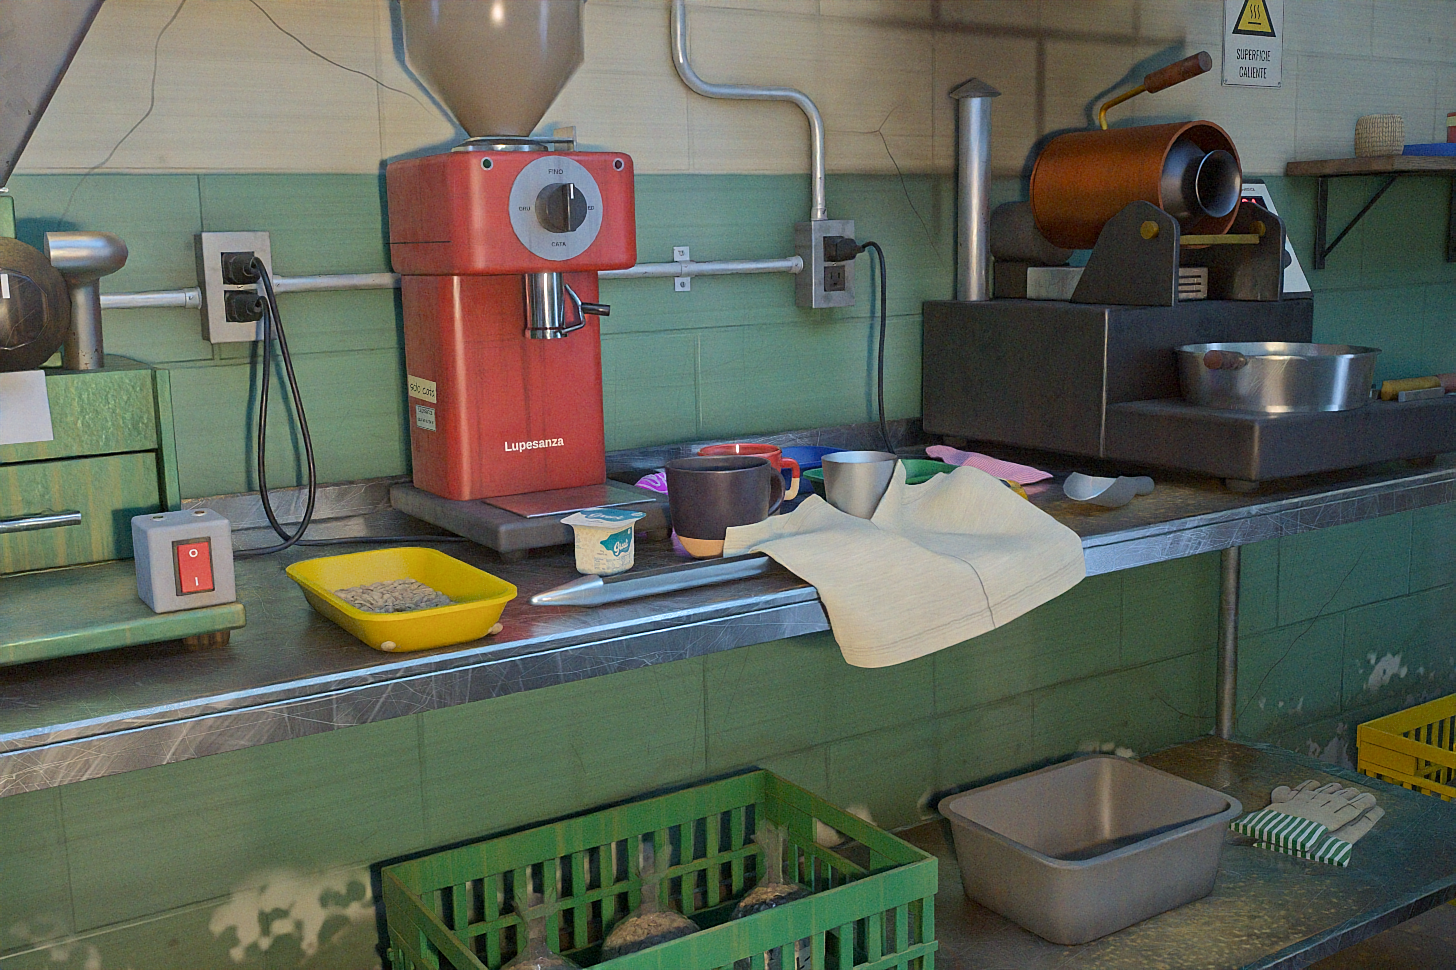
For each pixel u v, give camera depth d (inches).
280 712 39.60
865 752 83.09
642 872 75.86
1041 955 68.35
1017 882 70.39
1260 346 71.84
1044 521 55.84
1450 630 114.38
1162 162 68.66
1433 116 104.56
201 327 60.41
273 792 64.62
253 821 64.30
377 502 64.40
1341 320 101.77
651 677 74.61
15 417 41.19
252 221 60.98
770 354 76.03
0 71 42.60
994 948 69.13
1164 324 70.17
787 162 75.06
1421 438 68.05
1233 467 62.72
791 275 76.10
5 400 41.13
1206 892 73.59
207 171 59.75
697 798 69.29
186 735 38.31
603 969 52.49
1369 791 86.95
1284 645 103.01
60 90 56.42
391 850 68.05
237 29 59.66
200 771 62.75
